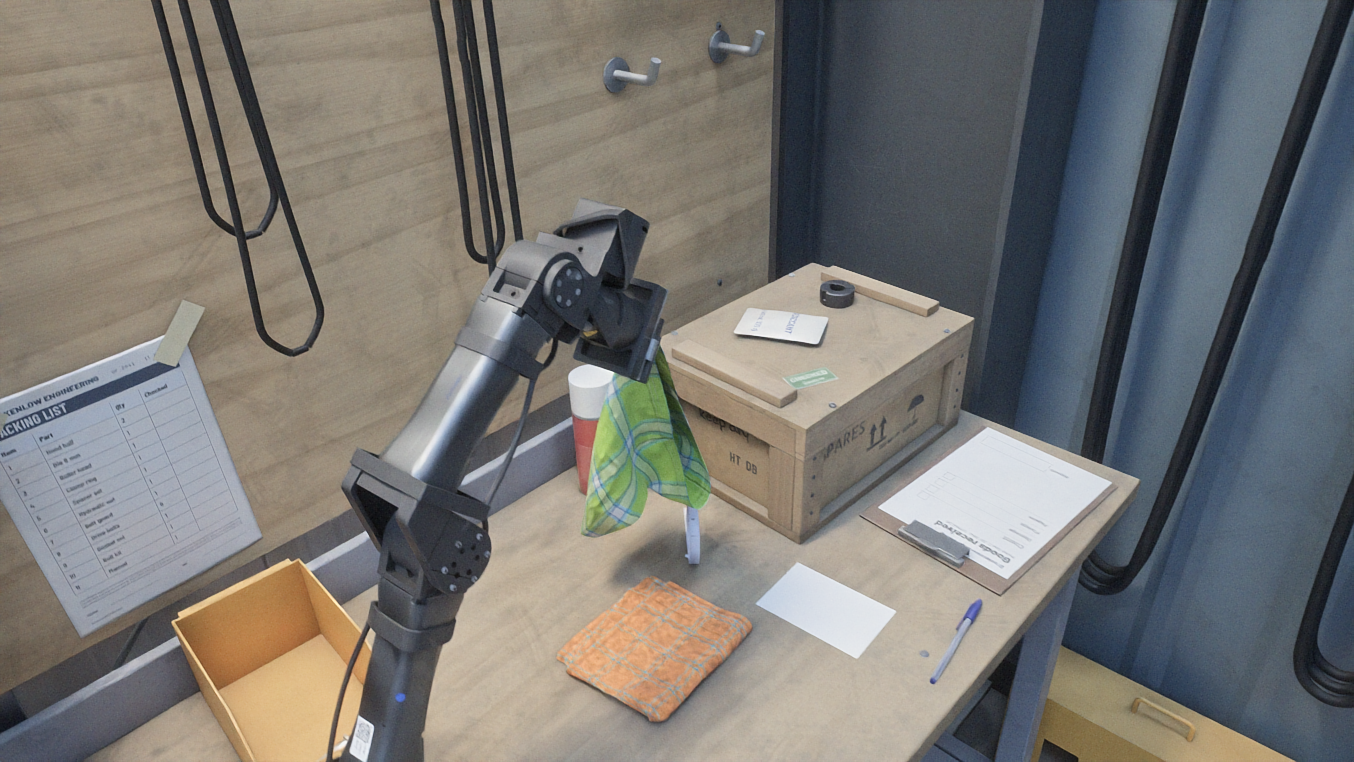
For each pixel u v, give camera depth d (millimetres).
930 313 1470
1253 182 1421
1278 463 1561
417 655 813
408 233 1150
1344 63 1277
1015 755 1724
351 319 1133
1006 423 1812
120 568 1027
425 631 806
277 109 982
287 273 1053
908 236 1724
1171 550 1748
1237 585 1698
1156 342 1622
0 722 1010
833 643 1164
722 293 1667
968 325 1455
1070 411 1791
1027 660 1611
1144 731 1767
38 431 918
